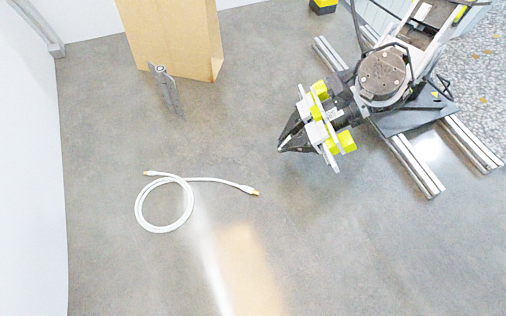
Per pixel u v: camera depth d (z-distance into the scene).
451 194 0.632
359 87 0.444
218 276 0.530
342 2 1.013
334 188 0.630
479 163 0.662
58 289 0.487
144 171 0.628
